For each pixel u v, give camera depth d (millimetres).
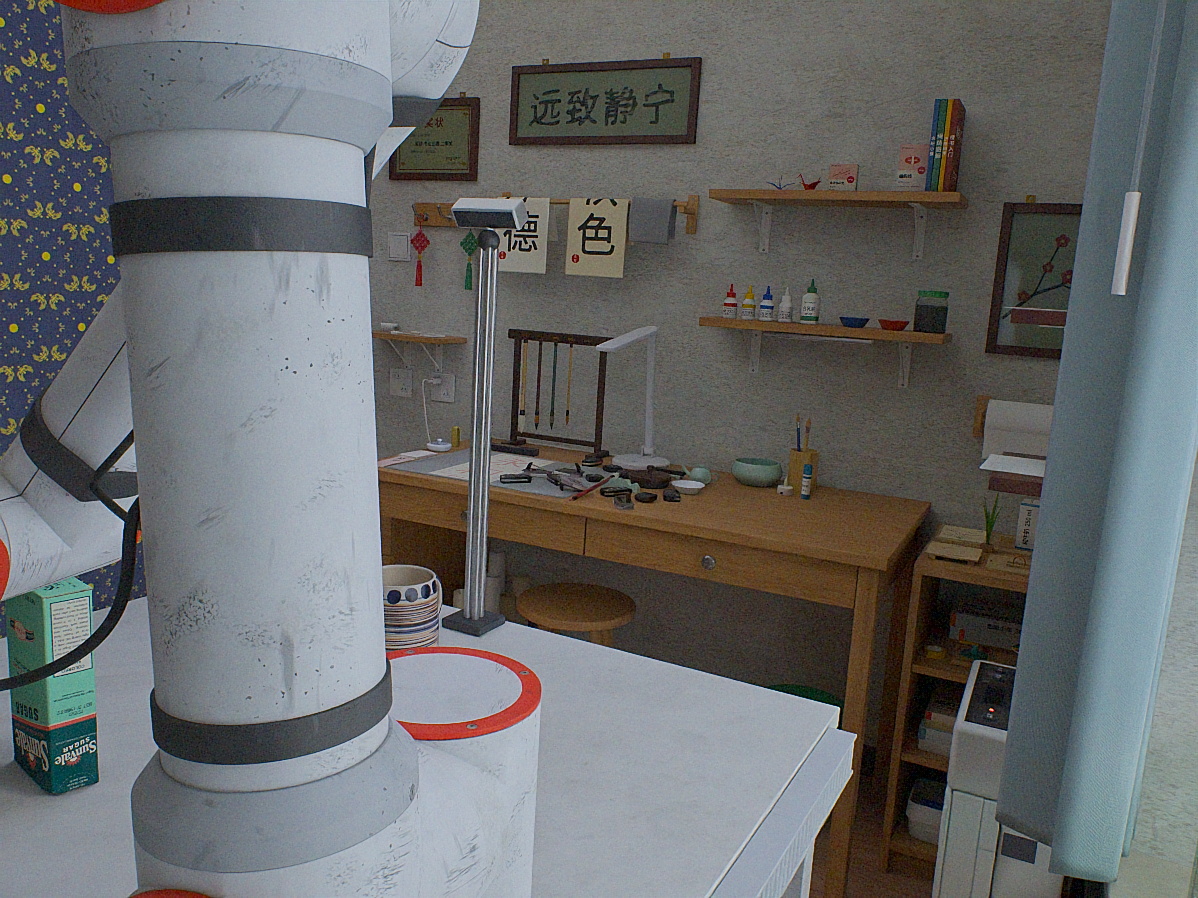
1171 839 1400
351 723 375
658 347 2631
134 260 340
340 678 371
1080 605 1257
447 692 533
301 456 350
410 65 426
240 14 311
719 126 2478
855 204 2286
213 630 351
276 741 357
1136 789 1281
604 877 737
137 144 330
